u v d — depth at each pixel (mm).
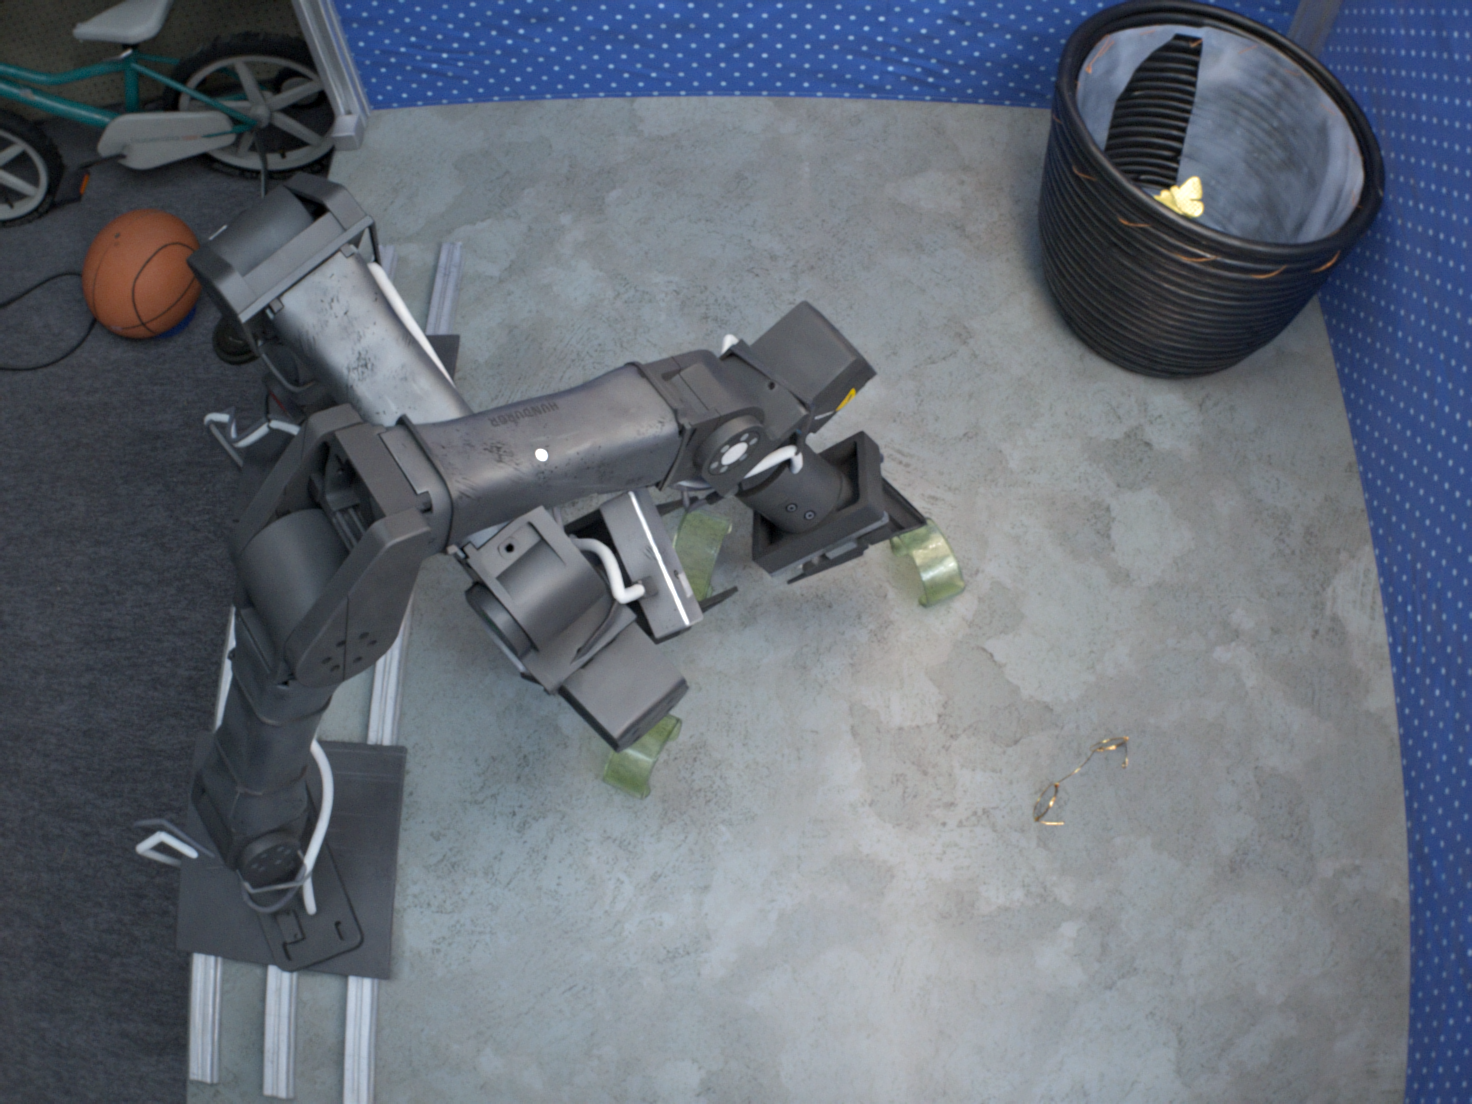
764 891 881
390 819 881
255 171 2153
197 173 2182
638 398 661
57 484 1908
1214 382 1047
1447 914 779
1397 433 927
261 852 737
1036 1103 807
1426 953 801
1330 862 869
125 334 1897
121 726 1731
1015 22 1068
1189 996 834
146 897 1621
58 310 2064
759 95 1190
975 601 969
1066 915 865
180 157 2006
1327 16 958
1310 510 994
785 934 867
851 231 1118
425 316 1091
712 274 1101
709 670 951
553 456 614
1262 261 811
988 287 1090
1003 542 989
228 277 565
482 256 1117
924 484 1011
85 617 1806
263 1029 837
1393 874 860
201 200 2151
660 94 1191
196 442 1931
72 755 1711
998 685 940
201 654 1778
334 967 834
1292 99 927
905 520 878
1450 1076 711
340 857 869
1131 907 865
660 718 742
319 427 557
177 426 1945
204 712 1740
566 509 1009
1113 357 1036
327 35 1055
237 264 618
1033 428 1030
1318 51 1006
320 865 856
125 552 1852
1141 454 1018
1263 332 925
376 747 903
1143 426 1029
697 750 926
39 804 1677
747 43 1119
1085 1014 833
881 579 978
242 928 845
